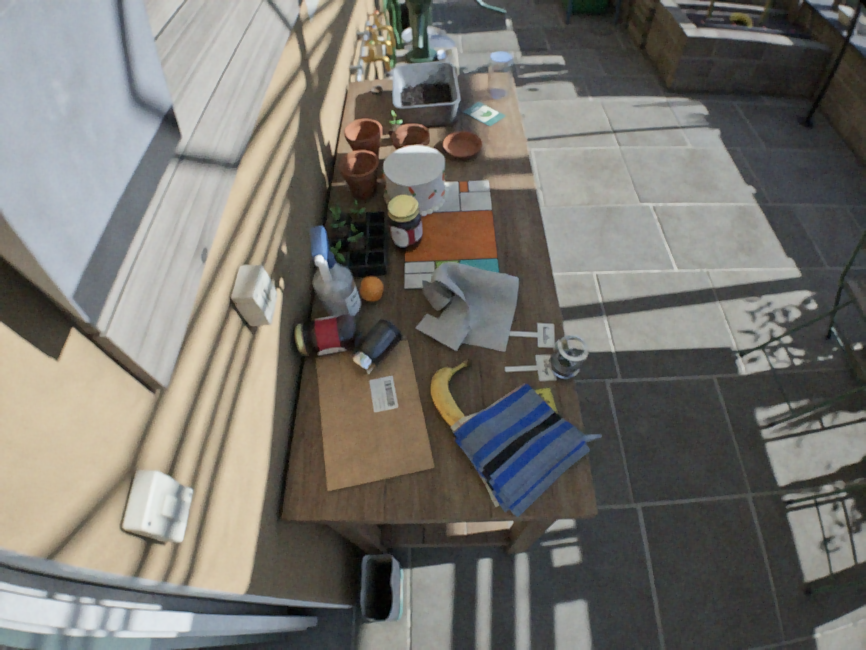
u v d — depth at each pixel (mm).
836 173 2504
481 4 2152
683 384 1861
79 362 400
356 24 1884
